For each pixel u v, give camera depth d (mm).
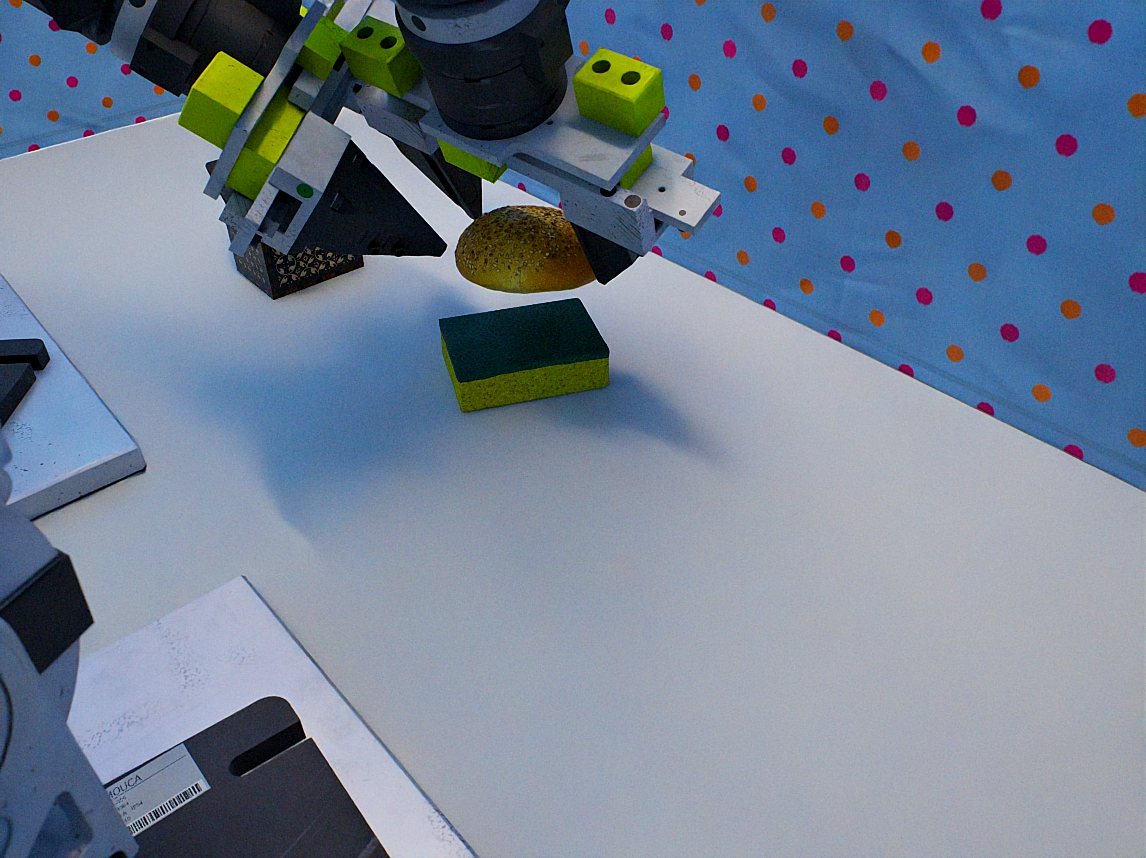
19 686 156
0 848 163
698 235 578
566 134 382
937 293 467
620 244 403
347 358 520
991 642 357
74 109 788
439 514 419
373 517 418
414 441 461
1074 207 397
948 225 447
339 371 510
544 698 341
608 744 325
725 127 526
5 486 165
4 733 154
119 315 561
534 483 435
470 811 305
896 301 487
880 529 408
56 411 458
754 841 296
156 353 527
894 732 327
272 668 333
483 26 337
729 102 516
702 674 348
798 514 416
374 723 333
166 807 279
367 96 443
